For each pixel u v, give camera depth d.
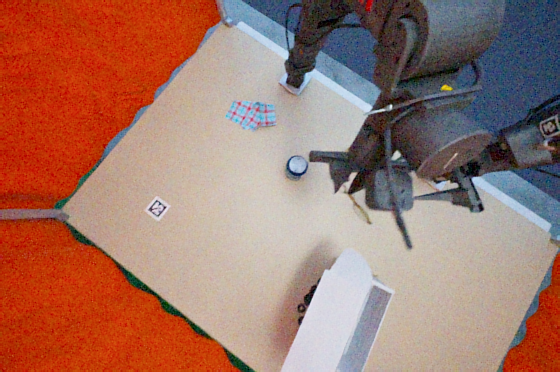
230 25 0.730
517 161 0.235
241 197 0.658
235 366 0.617
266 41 0.736
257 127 0.671
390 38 0.176
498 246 0.647
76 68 0.478
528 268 0.639
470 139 0.166
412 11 0.157
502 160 0.281
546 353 0.555
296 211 0.654
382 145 0.249
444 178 0.610
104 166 0.665
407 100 0.193
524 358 0.571
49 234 0.578
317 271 0.630
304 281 0.626
